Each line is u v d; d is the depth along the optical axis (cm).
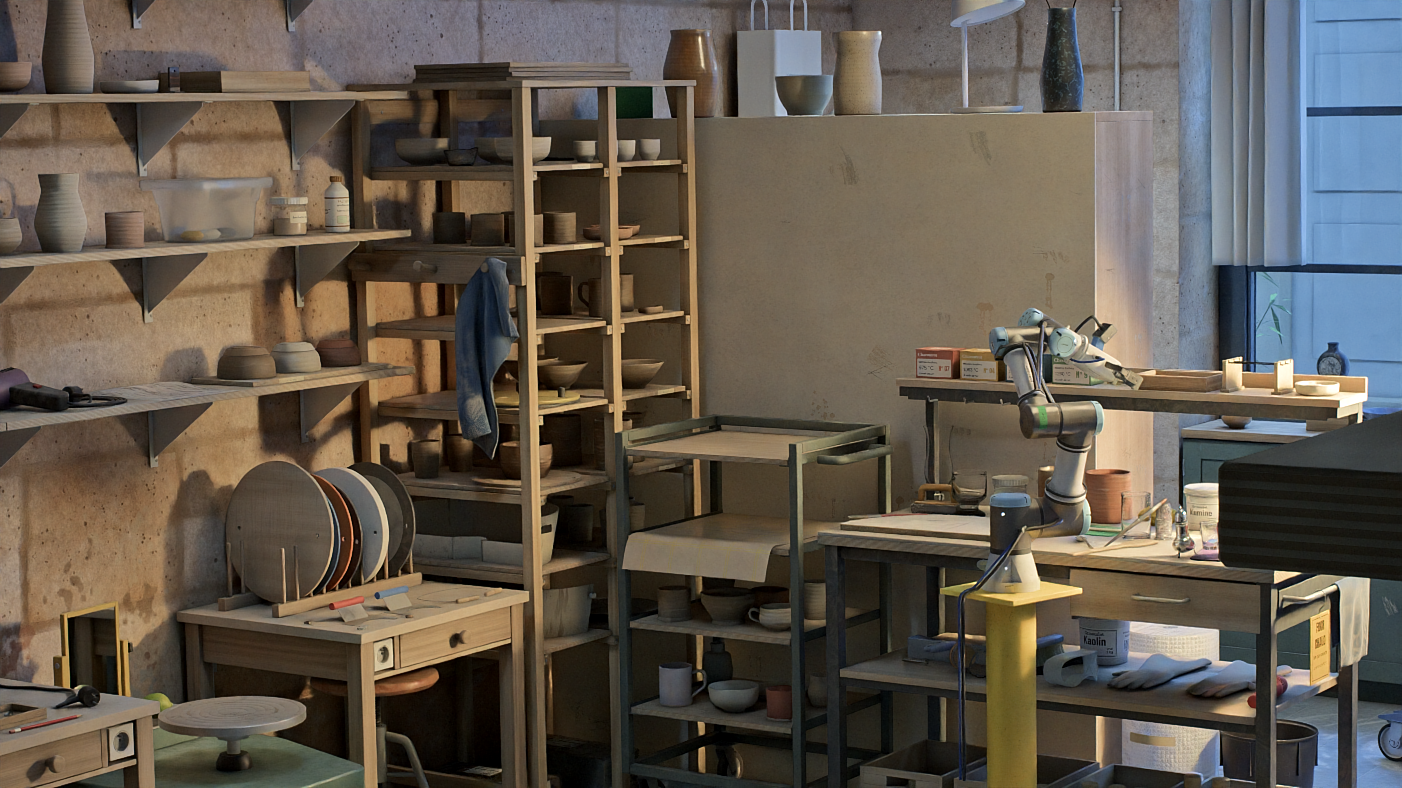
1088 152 667.4
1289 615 605.6
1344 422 827.2
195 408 633.4
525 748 673.2
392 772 663.6
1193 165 848.6
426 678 654.7
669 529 698.4
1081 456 593.8
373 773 626.0
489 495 684.3
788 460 661.4
